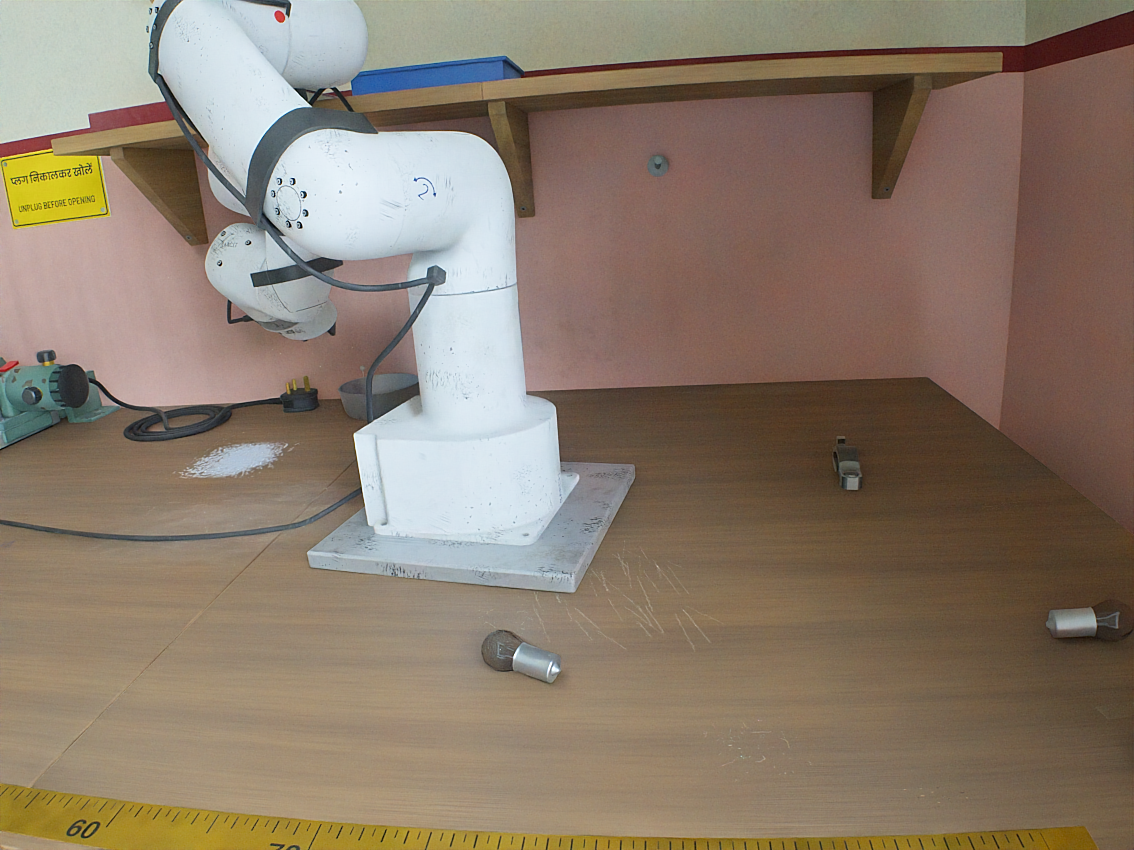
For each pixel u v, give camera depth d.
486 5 0.858
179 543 0.605
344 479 0.724
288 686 0.414
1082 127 0.704
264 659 0.441
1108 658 0.378
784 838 0.293
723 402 0.882
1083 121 0.701
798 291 0.920
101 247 0.998
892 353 0.930
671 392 0.938
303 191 0.431
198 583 0.537
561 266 0.942
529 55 0.870
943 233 0.880
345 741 0.368
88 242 0.998
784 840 0.292
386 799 0.329
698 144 0.881
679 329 0.950
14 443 0.919
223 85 0.452
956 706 0.358
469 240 0.516
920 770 0.321
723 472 0.676
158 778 0.345
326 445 0.829
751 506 0.603
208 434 0.901
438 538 0.553
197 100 0.470
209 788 0.338
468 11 0.862
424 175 0.467
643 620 0.458
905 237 0.886
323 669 0.428
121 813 0.321
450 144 0.494
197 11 0.468
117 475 0.777
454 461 0.533
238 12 0.496
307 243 0.454
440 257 0.529
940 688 0.373
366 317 0.989
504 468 0.539
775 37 0.836
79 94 0.937
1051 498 0.571
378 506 0.575
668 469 0.693
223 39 0.457
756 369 0.955
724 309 0.936
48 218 0.990
